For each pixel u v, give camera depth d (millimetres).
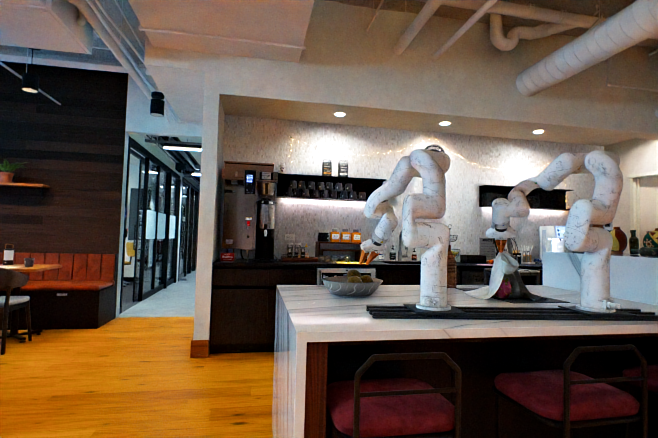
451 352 1566
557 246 4969
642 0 3018
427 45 4258
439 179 1456
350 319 1346
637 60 4793
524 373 1469
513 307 1559
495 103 4387
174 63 3738
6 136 5062
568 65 3759
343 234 4467
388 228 1734
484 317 1401
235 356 3704
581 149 5375
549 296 2051
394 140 4853
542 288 2401
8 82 5094
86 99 5264
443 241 1430
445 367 1551
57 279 5022
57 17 2965
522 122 4473
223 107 4215
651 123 4792
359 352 1487
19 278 3774
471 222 5005
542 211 5213
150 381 3027
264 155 4535
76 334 4343
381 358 1081
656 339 1751
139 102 5392
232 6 3022
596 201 1460
